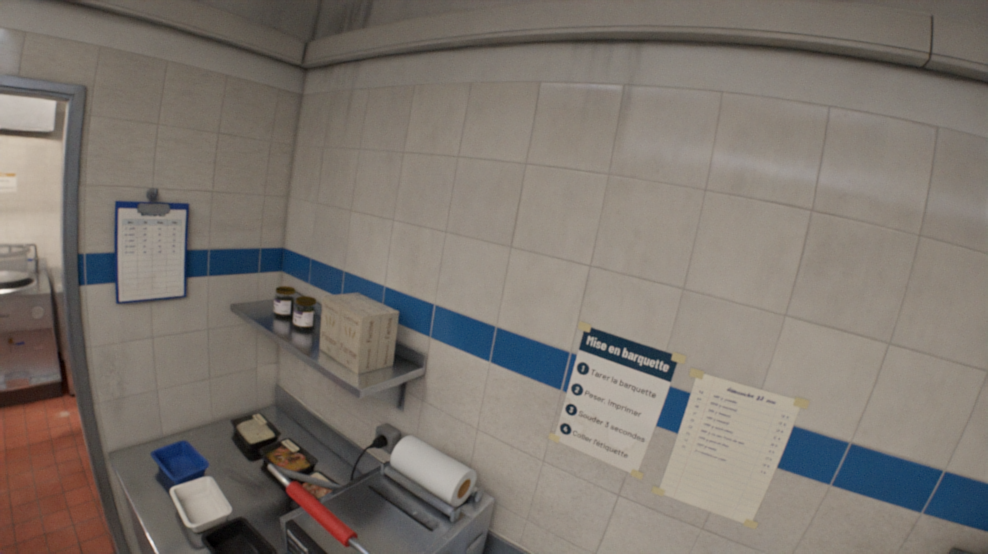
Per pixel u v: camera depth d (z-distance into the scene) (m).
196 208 1.182
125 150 0.949
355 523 0.809
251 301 1.437
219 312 1.334
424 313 1.126
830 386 0.622
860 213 0.581
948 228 0.497
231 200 1.280
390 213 1.172
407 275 1.151
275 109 1.323
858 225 0.584
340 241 1.306
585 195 0.859
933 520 0.504
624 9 0.731
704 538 0.754
